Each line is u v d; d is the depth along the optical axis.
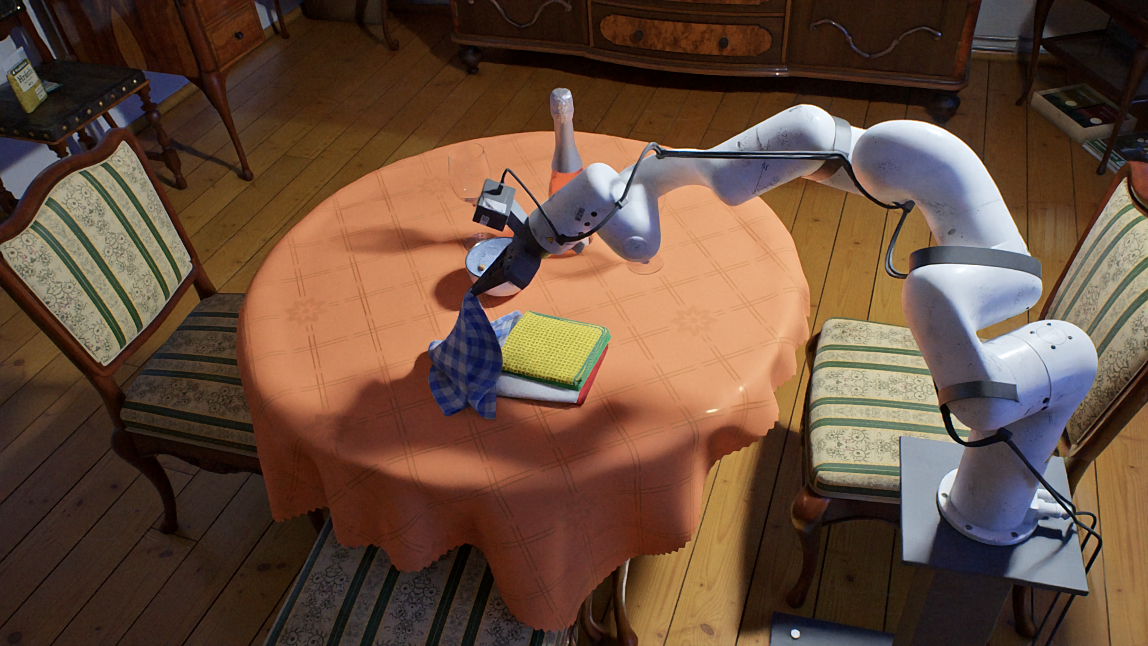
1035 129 3.383
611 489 1.366
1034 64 3.396
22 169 3.379
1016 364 0.984
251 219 3.271
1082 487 2.159
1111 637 1.876
